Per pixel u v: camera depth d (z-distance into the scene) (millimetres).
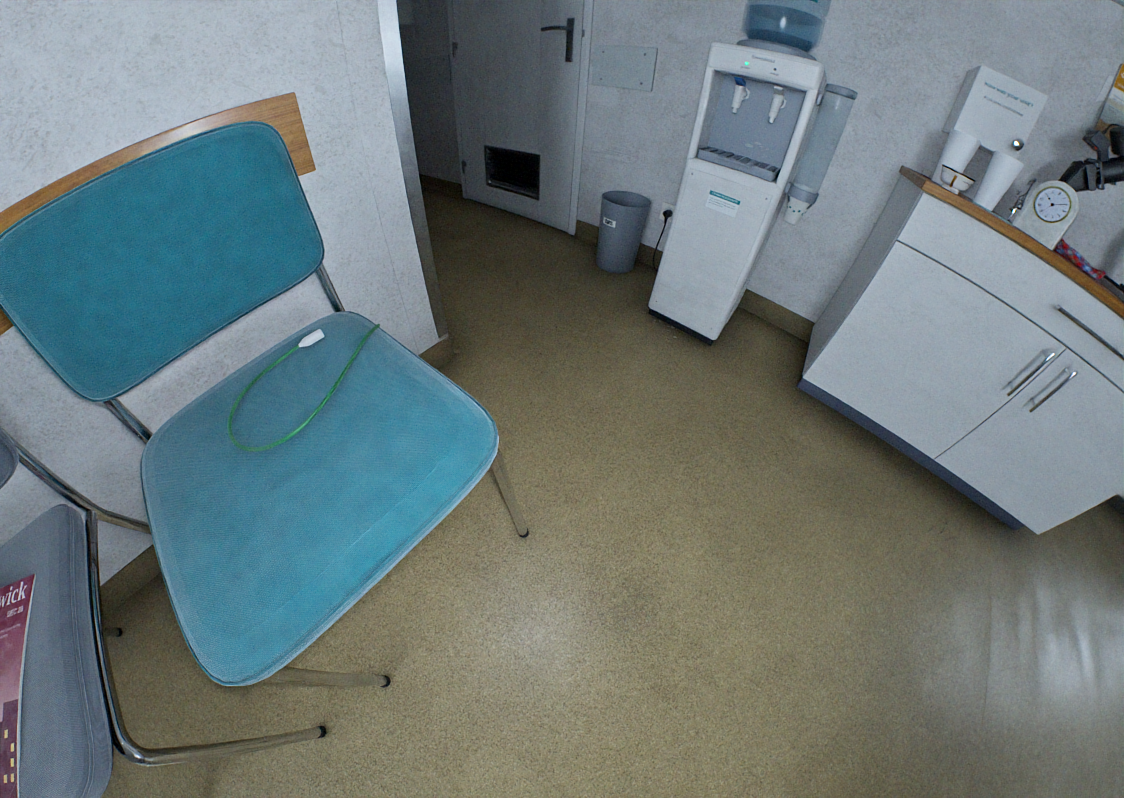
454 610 633
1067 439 388
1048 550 494
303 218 455
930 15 399
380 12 438
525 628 612
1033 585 444
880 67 585
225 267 388
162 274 322
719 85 764
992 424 567
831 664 493
